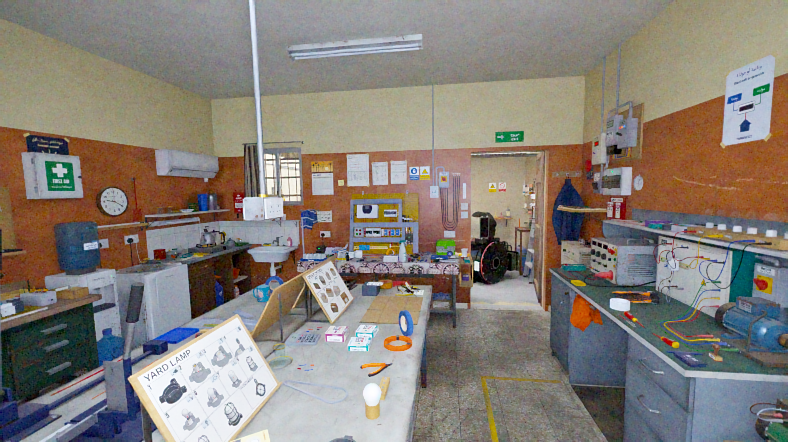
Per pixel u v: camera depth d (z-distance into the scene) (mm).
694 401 1334
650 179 2714
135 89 3560
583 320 2447
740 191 1882
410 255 4163
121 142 3404
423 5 2422
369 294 2407
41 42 2735
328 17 2563
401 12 2511
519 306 4505
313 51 3065
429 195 4384
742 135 1866
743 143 1862
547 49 3224
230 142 4714
